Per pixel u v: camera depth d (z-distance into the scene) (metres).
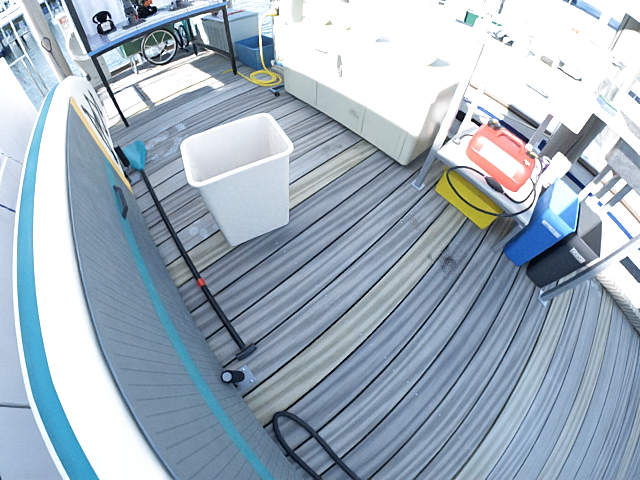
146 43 2.432
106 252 0.478
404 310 1.015
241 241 1.216
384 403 0.807
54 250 0.310
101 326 0.297
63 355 0.213
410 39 1.106
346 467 0.665
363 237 1.230
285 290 1.095
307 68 1.621
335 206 1.346
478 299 1.006
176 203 1.396
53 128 0.528
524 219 0.898
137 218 1.018
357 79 1.347
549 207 0.790
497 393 0.752
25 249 0.282
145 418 0.242
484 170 1.057
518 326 0.910
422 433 0.719
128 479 0.158
